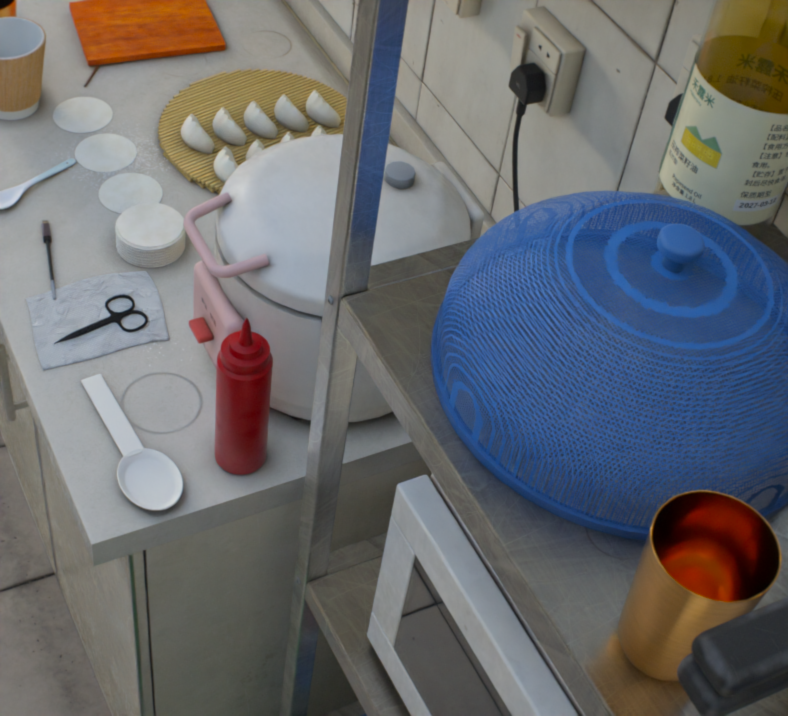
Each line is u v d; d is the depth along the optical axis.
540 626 0.830
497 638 0.967
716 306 0.865
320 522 1.215
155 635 1.472
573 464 0.841
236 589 1.480
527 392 0.853
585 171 1.398
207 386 1.442
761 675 0.622
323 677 1.757
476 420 0.886
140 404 1.414
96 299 1.510
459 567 1.007
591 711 0.796
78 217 1.603
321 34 1.889
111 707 1.890
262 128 1.715
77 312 1.493
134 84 1.799
